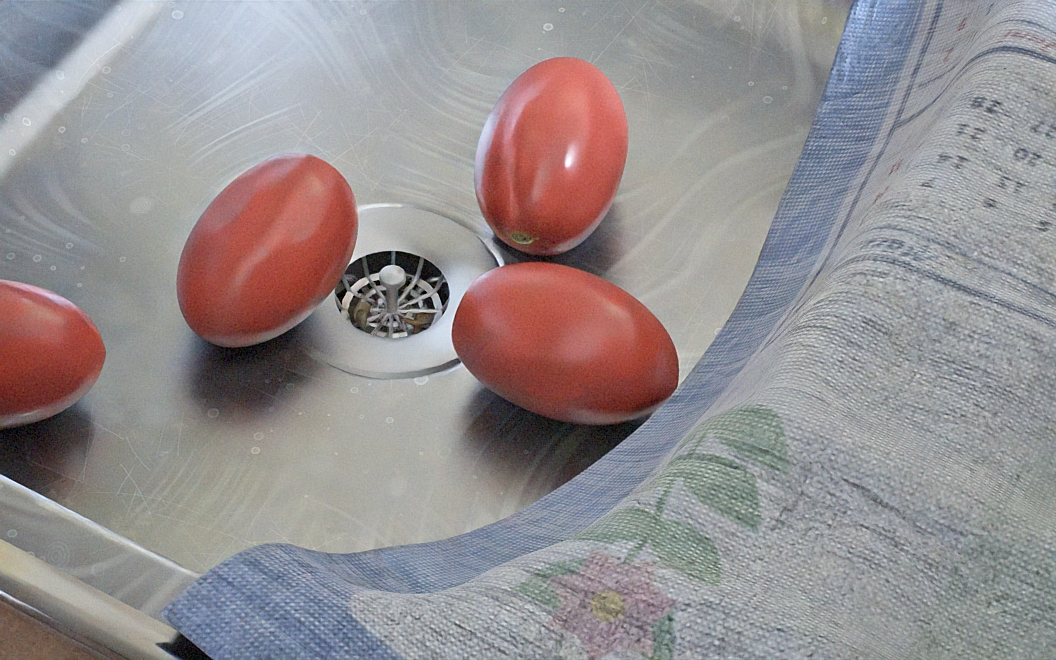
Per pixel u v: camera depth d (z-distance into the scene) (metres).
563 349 0.863
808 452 0.695
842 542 0.685
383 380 0.908
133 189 0.951
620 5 1.018
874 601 0.674
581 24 1.012
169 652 0.658
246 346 0.898
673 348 0.878
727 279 0.939
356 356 0.913
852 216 0.831
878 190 0.827
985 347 0.723
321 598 0.665
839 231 0.832
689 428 0.784
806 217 0.854
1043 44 0.799
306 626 0.657
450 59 0.999
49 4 0.963
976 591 0.680
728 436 0.703
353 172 0.964
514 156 0.914
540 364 0.865
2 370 0.847
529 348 0.865
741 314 0.835
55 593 0.666
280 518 0.868
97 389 0.896
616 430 0.897
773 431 0.700
